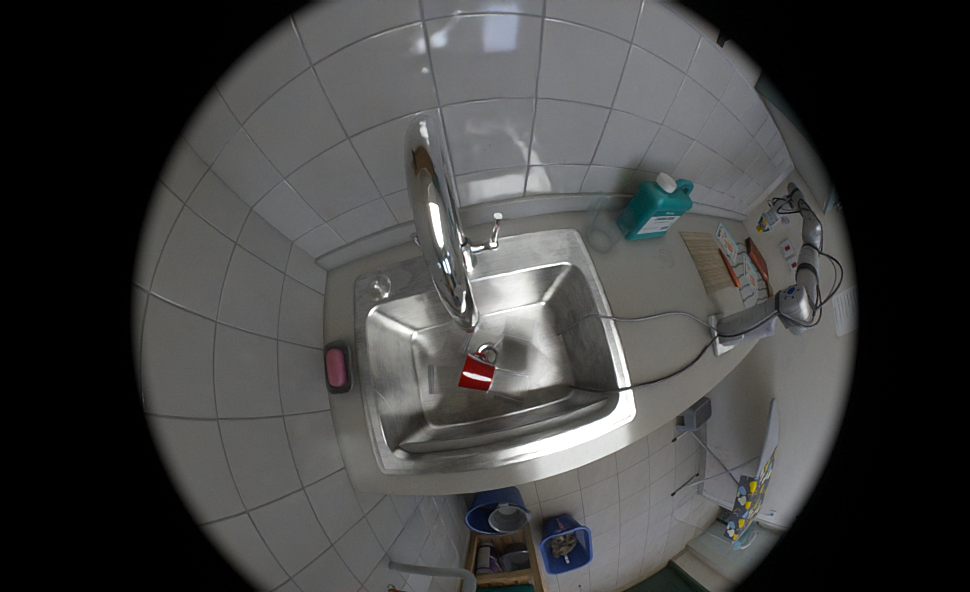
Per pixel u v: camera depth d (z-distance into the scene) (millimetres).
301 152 168
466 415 598
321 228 345
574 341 576
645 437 1119
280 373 257
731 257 473
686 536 668
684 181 283
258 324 222
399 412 464
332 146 194
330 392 366
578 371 580
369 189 311
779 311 154
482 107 217
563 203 466
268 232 246
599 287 440
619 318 417
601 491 1027
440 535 563
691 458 1005
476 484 338
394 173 300
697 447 1026
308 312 380
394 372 503
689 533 674
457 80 163
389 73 121
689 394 365
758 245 485
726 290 440
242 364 167
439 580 334
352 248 432
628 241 479
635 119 225
